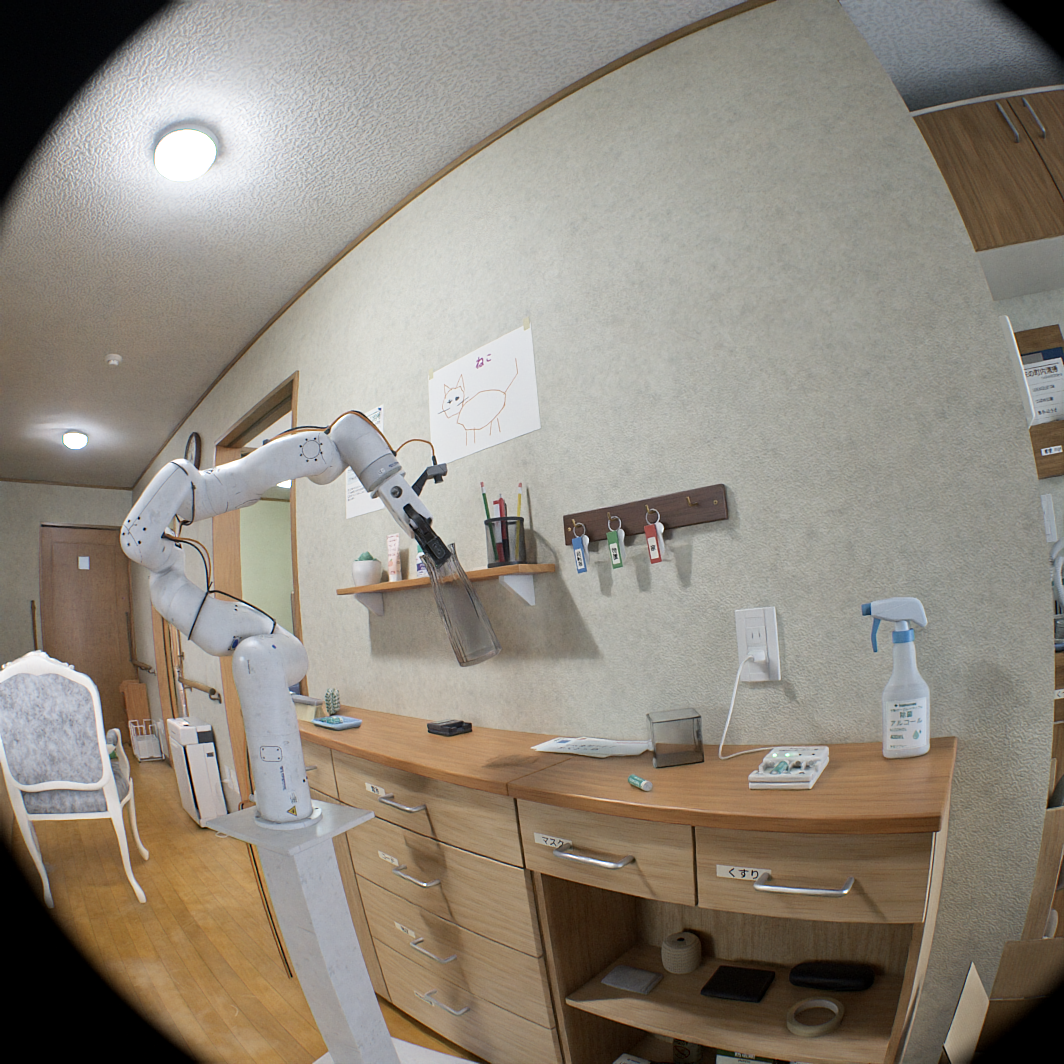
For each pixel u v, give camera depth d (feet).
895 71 3.601
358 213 5.504
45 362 6.313
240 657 2.615
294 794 2.614
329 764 4.017
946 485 2.507
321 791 4.126
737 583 3.177
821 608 2.881
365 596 5.001
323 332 6.238
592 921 3.026
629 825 2.416
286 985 3.841
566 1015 2.669
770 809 2.044
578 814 2.587
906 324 2.628
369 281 5.687
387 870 3.568
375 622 5.212
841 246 2.834
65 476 12.056
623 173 3.754
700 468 3.345
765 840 2.034
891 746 2.299
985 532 2.374
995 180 3.108
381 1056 2.402
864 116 2.677
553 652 3.926
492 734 4.014
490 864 2.934
